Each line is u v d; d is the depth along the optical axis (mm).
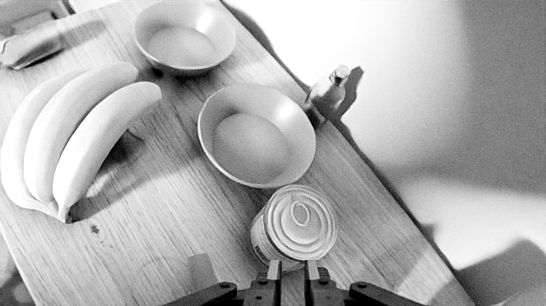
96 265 293
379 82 398
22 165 259
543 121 264
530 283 335
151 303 293
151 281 303
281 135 421
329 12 403
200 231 341
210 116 381
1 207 286
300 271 351
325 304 125
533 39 241
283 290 336
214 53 455
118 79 315
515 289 356
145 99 316
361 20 375
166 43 439
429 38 322
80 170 252
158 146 372
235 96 402
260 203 376
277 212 313
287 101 411
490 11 260
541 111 262
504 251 352
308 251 304
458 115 335
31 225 289
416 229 423
